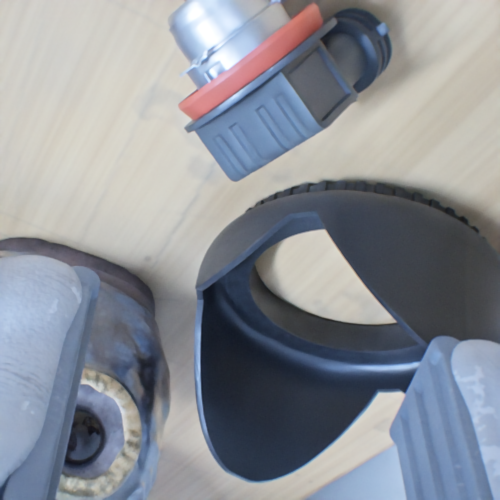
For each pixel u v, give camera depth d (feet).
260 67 0.536
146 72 0.698
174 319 0.951
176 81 0.699
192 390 1.057
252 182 0.768
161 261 0.878
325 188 0.738
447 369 0.352
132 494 0.789
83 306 0.342
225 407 0.848
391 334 0.871
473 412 0.336
